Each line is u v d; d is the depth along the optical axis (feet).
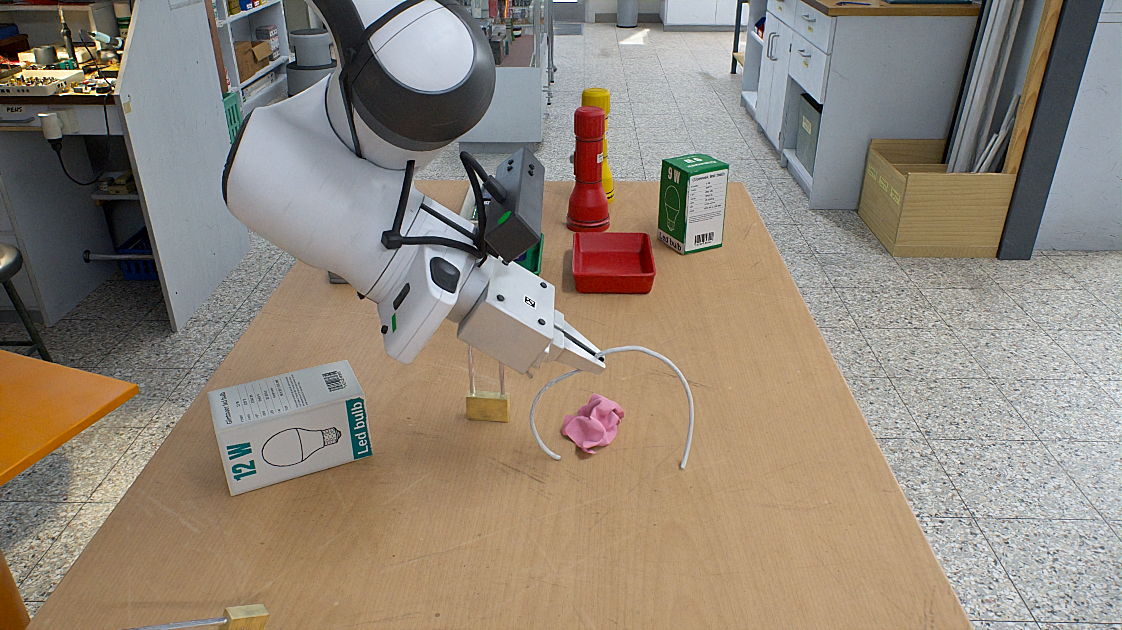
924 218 10.297
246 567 2.006
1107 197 10.376
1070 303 9.402
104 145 10.201
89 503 6.470
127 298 9.601
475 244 1.984
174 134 8.773
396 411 2.585
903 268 10.249
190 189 9.146
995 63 10.157
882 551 2.045
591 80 19.611
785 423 2.521
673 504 2.200
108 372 8.174
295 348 2.931
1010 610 5.499
